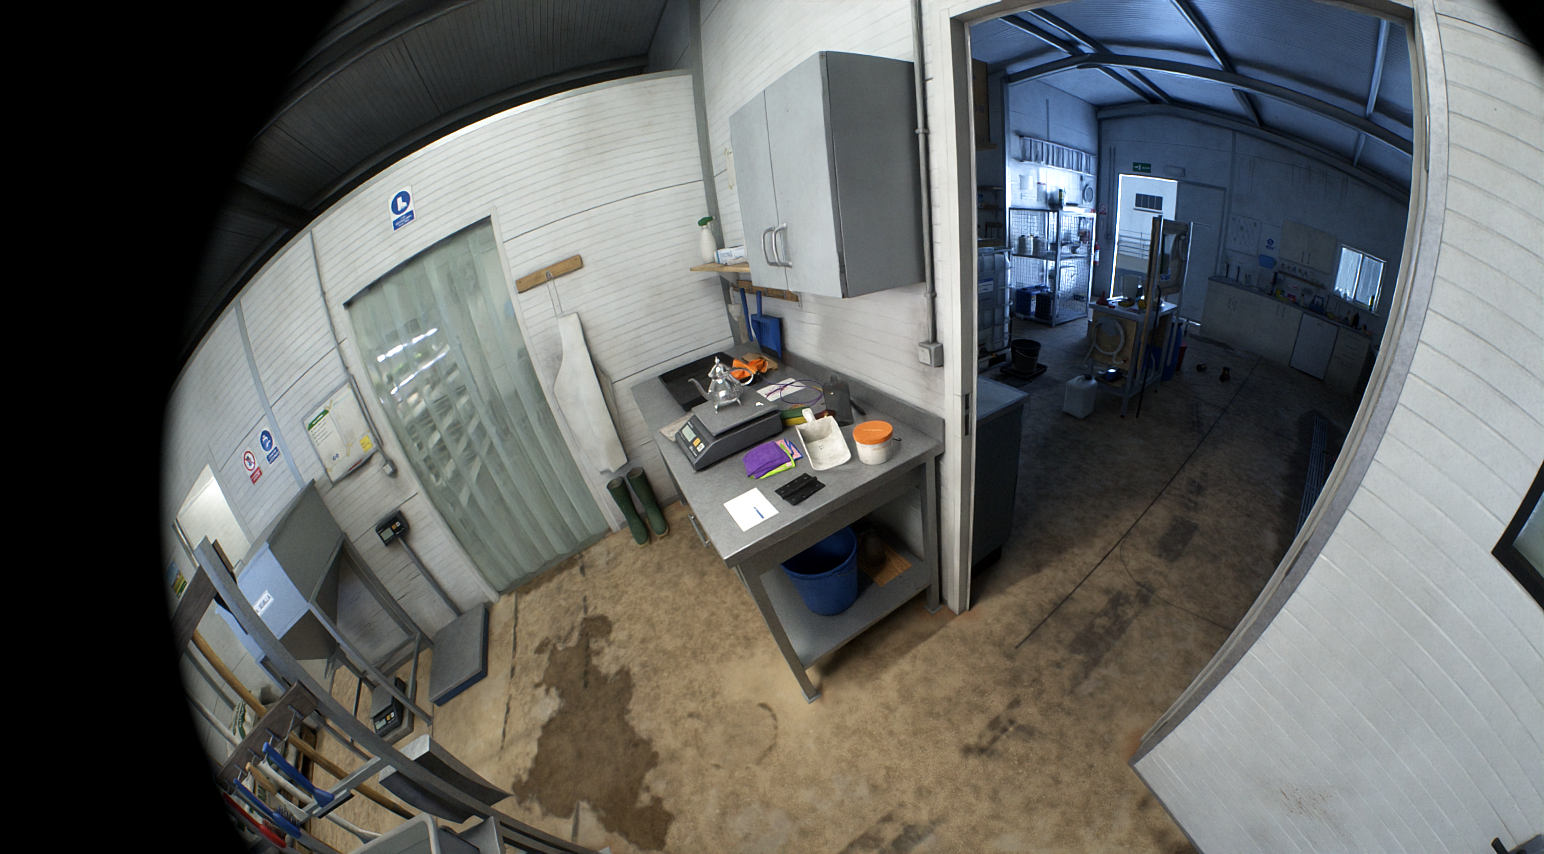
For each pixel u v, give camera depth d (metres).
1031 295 5.227
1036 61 3.302
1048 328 5.188
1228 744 0.805
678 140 1.574
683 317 2.148
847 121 0.713
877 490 1.351
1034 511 2.385
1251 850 0.711
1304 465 2.621
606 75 1.796
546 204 1.288
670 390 1.799
